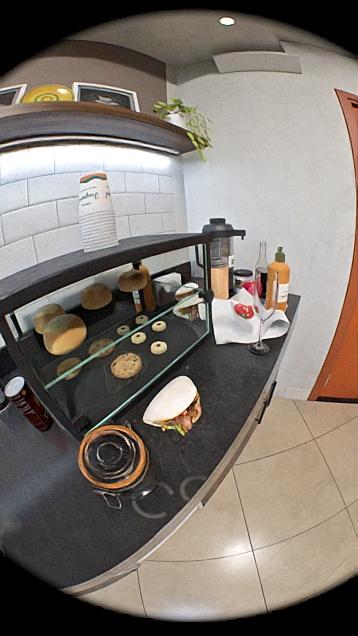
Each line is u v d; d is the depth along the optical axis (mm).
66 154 389
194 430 301
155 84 452
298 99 405
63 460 221
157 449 267
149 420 298
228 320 567
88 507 153
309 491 628
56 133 282
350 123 350
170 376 428
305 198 713
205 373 430
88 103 226
